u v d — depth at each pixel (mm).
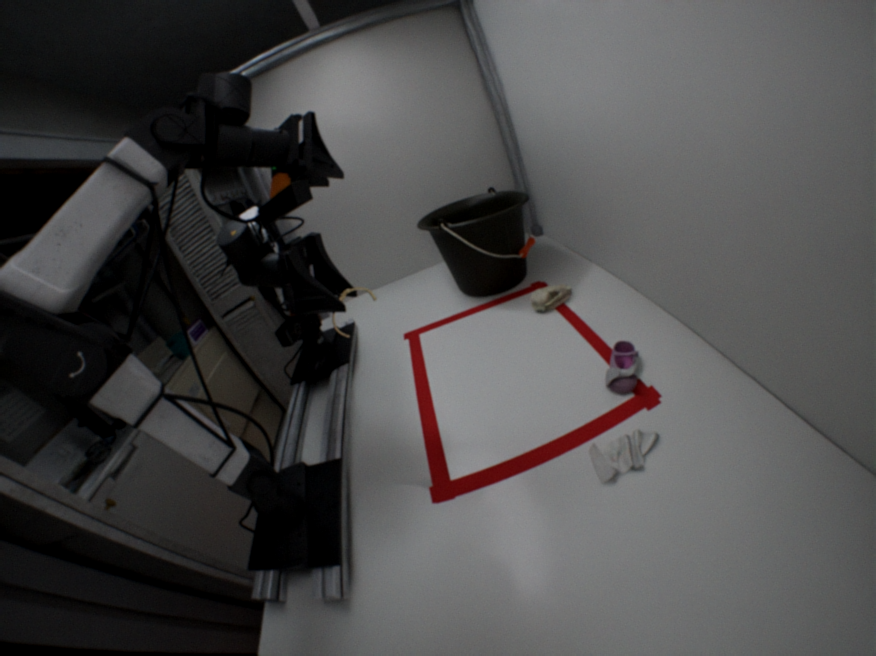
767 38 132
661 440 334
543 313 678
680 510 245
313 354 726
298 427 560
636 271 604
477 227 667
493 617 223
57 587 243
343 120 767
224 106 208
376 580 290
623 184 513
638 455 320
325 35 560
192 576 505
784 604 118
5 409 490
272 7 756
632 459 322
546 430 431
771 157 193
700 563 186
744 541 178
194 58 790
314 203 897
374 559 318
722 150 253
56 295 114
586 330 583
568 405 454
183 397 215
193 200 1065
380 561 315
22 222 641
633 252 587
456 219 901
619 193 542
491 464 413
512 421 468
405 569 299
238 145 237
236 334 1519
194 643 441
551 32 419
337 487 392
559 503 325
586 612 198
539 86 589
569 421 429
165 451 838
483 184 998
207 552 787
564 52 429
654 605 176
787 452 218
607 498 304
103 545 327
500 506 350
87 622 259
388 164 890
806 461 196
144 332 1356
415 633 221
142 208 180
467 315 769
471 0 576
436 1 564
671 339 472
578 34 363
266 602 265
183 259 1177
